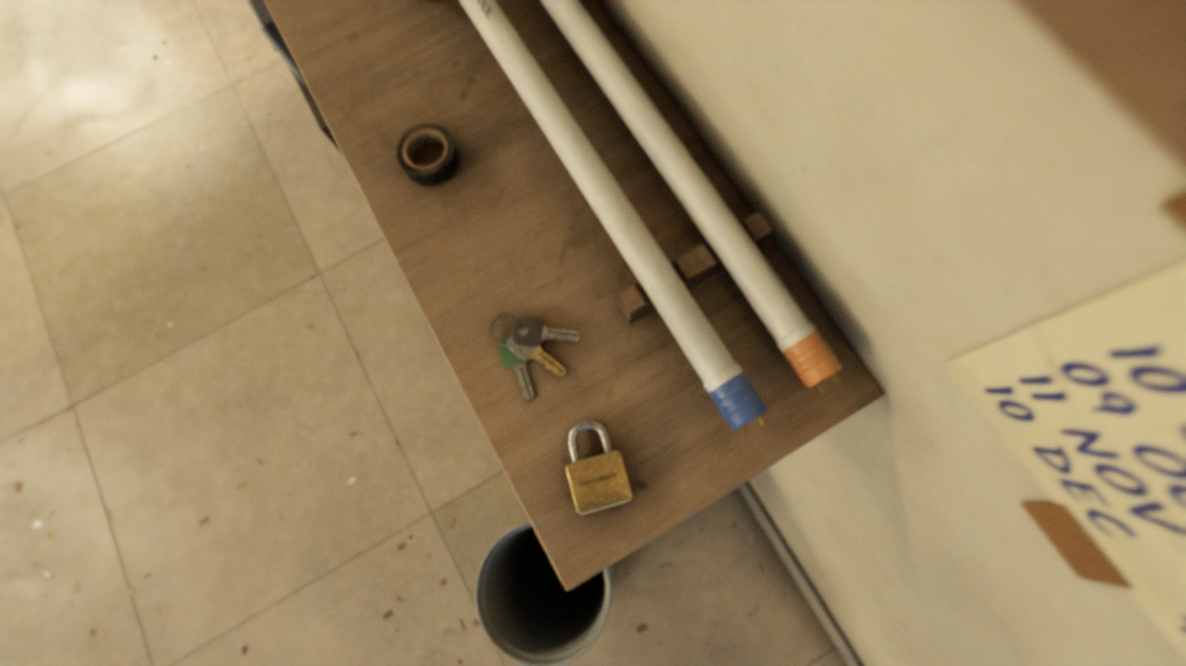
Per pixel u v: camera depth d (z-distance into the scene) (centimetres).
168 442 125.4
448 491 119.8
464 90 51.4
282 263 135.4
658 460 42.2
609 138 49.4
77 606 117.3
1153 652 31.1
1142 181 19.3
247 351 130.1
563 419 43.3
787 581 112.1
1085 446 27.4
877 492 54.0
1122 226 20.7
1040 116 21.3
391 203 48.8
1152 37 15.5
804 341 39.5
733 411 38.8
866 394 42.7
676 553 114.5
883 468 50.0
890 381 41.3
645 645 110.3
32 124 149.2
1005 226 25.2
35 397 129.6
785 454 41.8
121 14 157.5
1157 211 19.4
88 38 155.8
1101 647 34.9
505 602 86.7
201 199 141.1
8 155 147.0
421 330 129.4
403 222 48.3
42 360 131.8
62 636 116.0
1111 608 32.2
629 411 43.2
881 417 45.5
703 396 43.2
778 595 111.5
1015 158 23.1
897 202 30.8
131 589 117.5
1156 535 26.4
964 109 24.1
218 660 113.3
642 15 47.2
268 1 55.2
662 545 115.0
